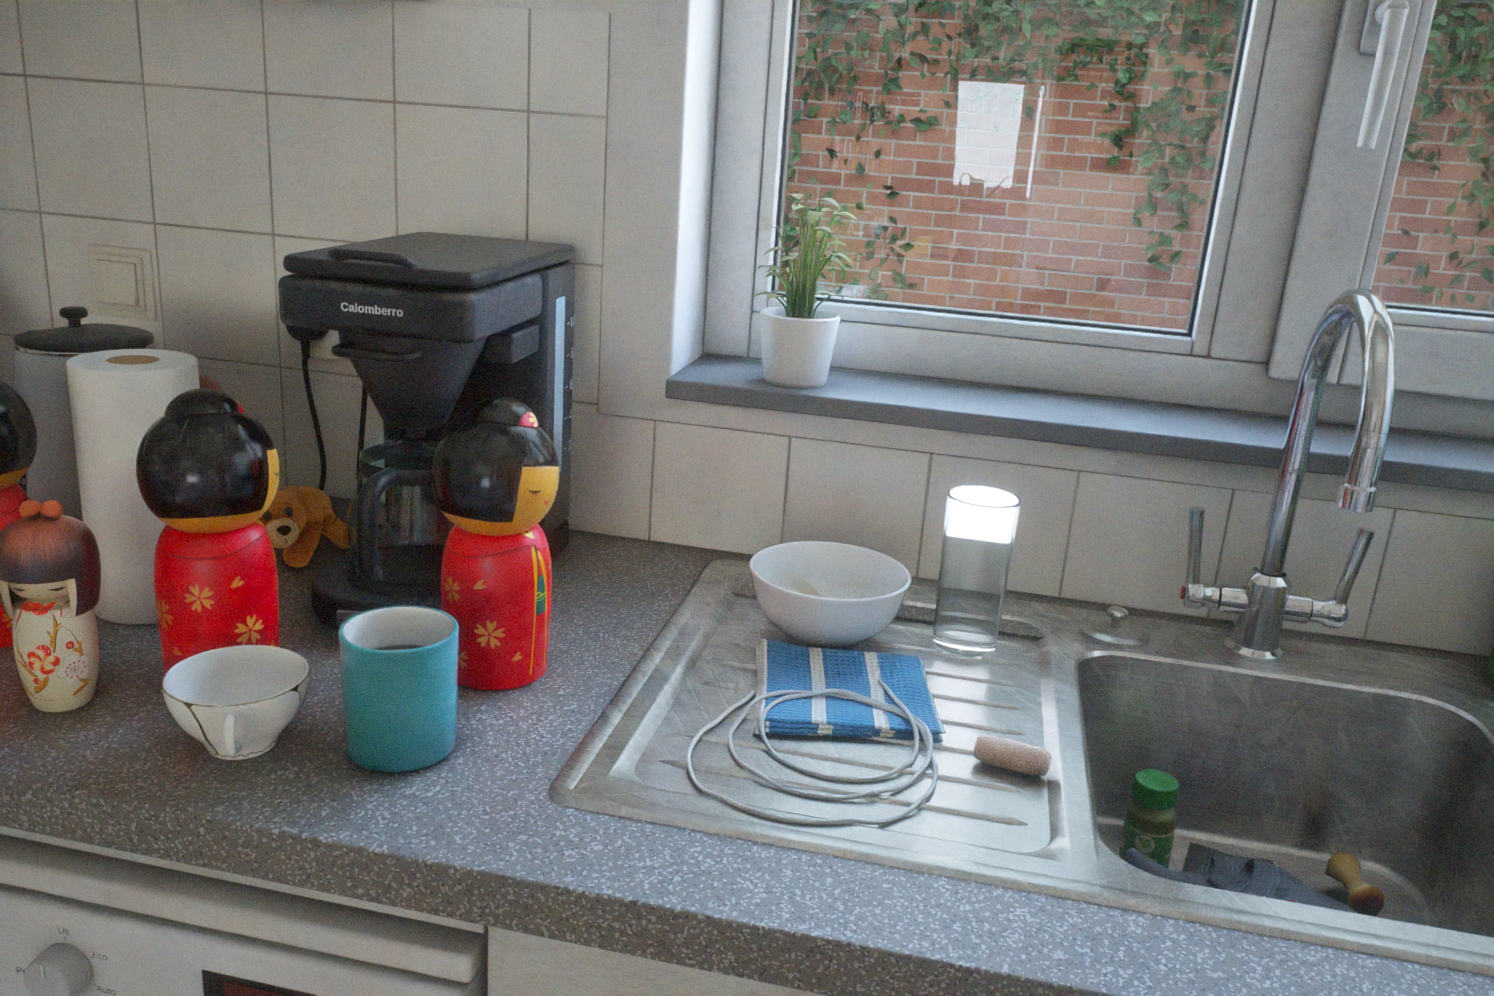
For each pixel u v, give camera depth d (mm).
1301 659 1121
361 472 1036
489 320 969
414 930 805
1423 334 1197
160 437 856
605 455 1298
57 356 1071
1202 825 1128
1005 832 815
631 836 773
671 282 1232
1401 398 1237
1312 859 1105
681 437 1274
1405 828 1079
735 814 802
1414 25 1124
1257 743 1100
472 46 1202
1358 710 1075
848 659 1037
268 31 1243
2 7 1299
